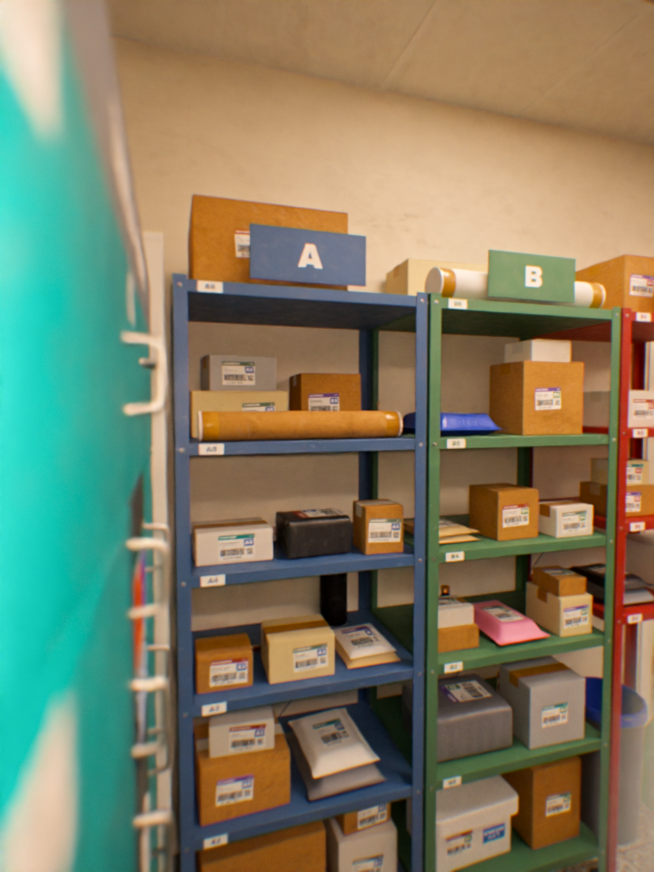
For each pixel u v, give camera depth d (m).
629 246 2.240
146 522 0.784
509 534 1.635
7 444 0.119
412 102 1.902
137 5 1.468
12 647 0.121
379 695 1.969
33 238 0.145
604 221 2.193
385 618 1.840
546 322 1.704
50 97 0.167
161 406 0.454
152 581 0.991
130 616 0.453
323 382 1.607
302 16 1.509
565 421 1.666
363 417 1.444
